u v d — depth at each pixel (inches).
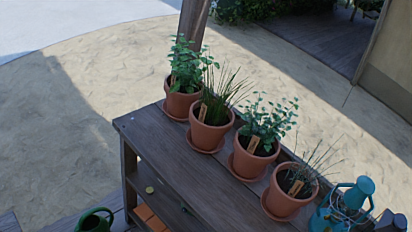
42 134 73.76
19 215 52.41
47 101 84.70
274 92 113.12
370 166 88.93
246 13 160.23
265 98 108.54
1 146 65.83
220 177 36.00
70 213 57.53
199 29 48.96
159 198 45.50
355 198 25.97
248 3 150.11
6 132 70.16
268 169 38.45
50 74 95.79
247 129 33.24
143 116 42.09
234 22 165.45
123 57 113.10
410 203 76.34
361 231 30.77
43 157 67.77
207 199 33.02
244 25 164.74
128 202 53.51
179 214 43.85
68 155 70.61
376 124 111.18
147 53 118.55
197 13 46.15
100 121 83.06
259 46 144.97
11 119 74.58
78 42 116.79
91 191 64.07
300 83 123.59
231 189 34.79
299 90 118.62
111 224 55.56
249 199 34.00
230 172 37.11
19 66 95.88
